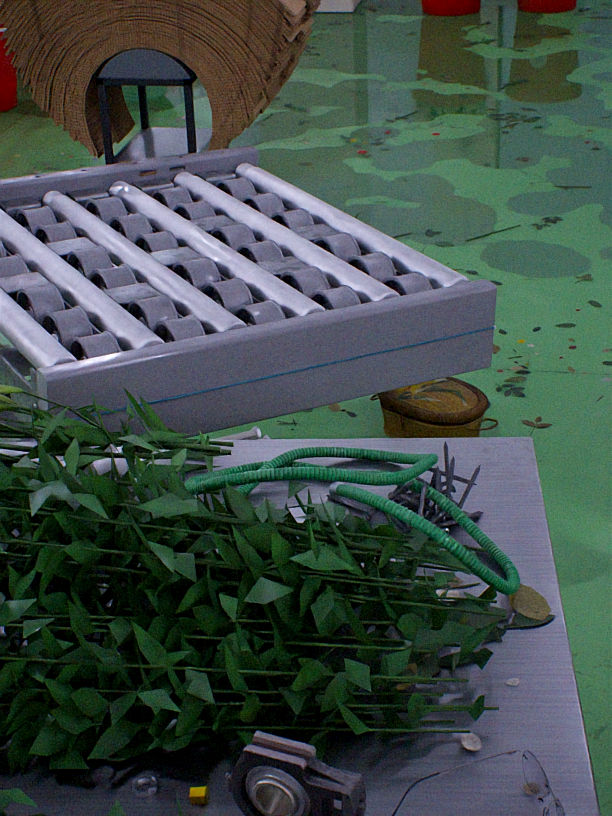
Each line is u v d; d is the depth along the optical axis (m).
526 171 5.696
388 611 1.645
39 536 1.660
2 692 1.542
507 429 3.827
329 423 3.896
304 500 2.017
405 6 8.420
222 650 1.574
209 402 2.542
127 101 6.831
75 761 1.521
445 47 7.517
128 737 1.527
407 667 1.673
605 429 3.806
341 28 7.989
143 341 2.497
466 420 3.677
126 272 2.812
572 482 3.573
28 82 4.367
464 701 1.619
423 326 2.717
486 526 1.940
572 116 6.334
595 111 6.388
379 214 5.326
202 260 2.868
